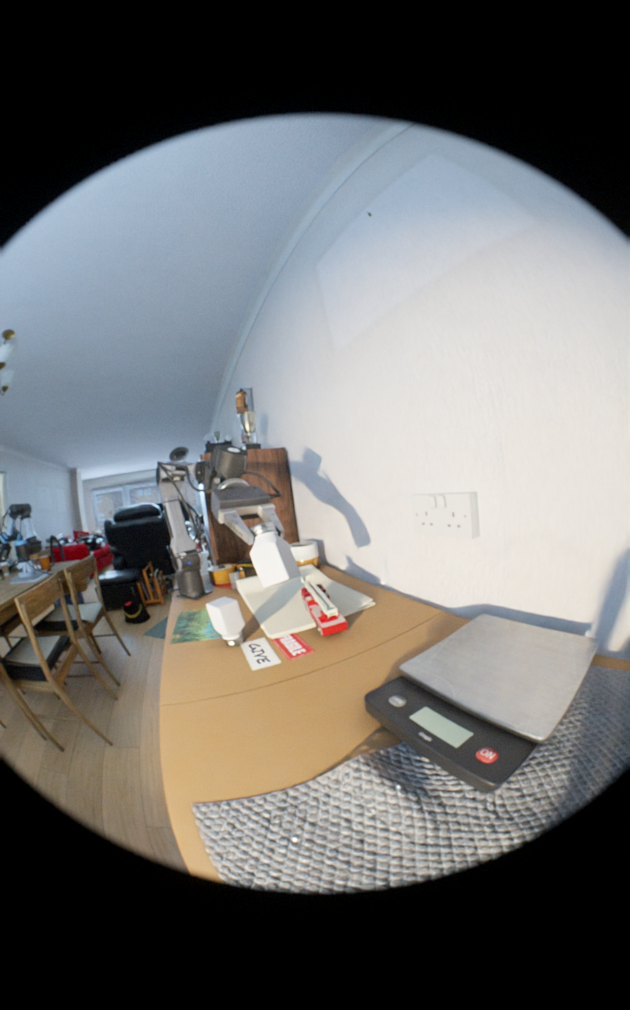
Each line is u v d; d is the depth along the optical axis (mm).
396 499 624
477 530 423
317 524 1044
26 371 948
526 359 276
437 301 378
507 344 295
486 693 184
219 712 252
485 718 151
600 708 90
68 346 1023
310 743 200
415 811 80
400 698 230
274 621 542
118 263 582
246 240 746
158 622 1881
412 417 531
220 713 250
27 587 645
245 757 173
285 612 586
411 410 529
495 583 399
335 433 823
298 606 615
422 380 481
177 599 697
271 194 445
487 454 390
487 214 161
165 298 1039
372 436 665
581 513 250
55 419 1981
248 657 400
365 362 626
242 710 260
